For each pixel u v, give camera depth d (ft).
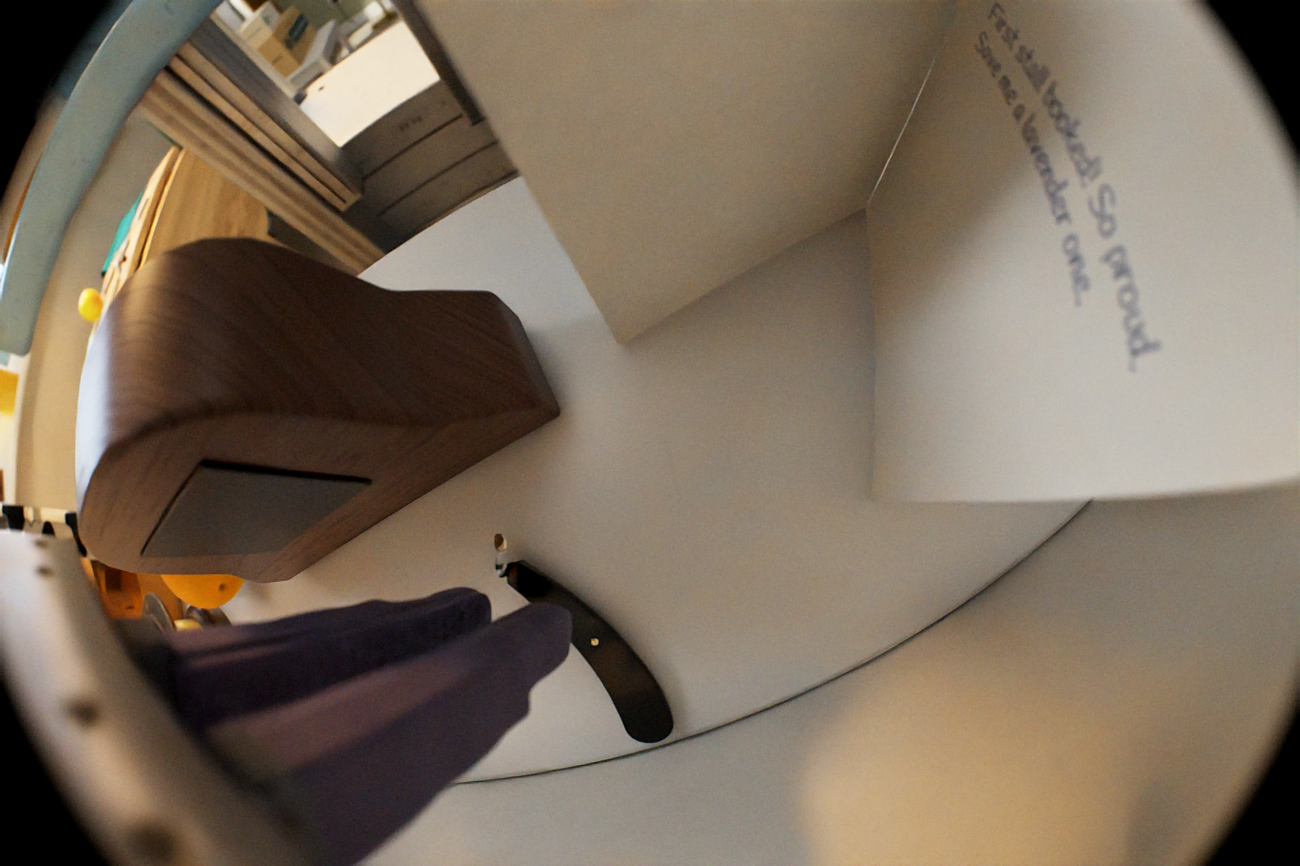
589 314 0.549
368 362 0.298
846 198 0.478
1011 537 0.447
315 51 2.608
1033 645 0.287
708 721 0.461
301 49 2.534
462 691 0.180
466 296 0.431
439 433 0.369
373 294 0.337
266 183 0.991
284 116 0.840
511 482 0.529
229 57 0.499
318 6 3.934
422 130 1.514
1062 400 0.173
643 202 0.312
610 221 0.314
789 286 0.527
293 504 0.307
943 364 0.326
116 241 1.260
